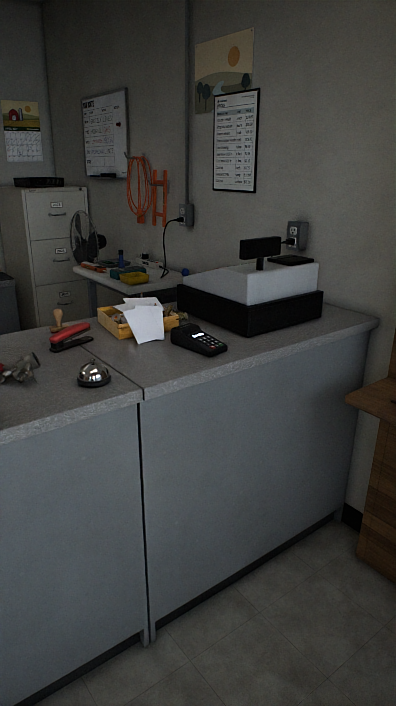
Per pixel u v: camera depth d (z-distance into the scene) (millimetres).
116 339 1497
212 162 2272
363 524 1837
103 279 2531
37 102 3565
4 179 3598
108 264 2864
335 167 1737
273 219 2041
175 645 1542
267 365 1470
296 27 1728
